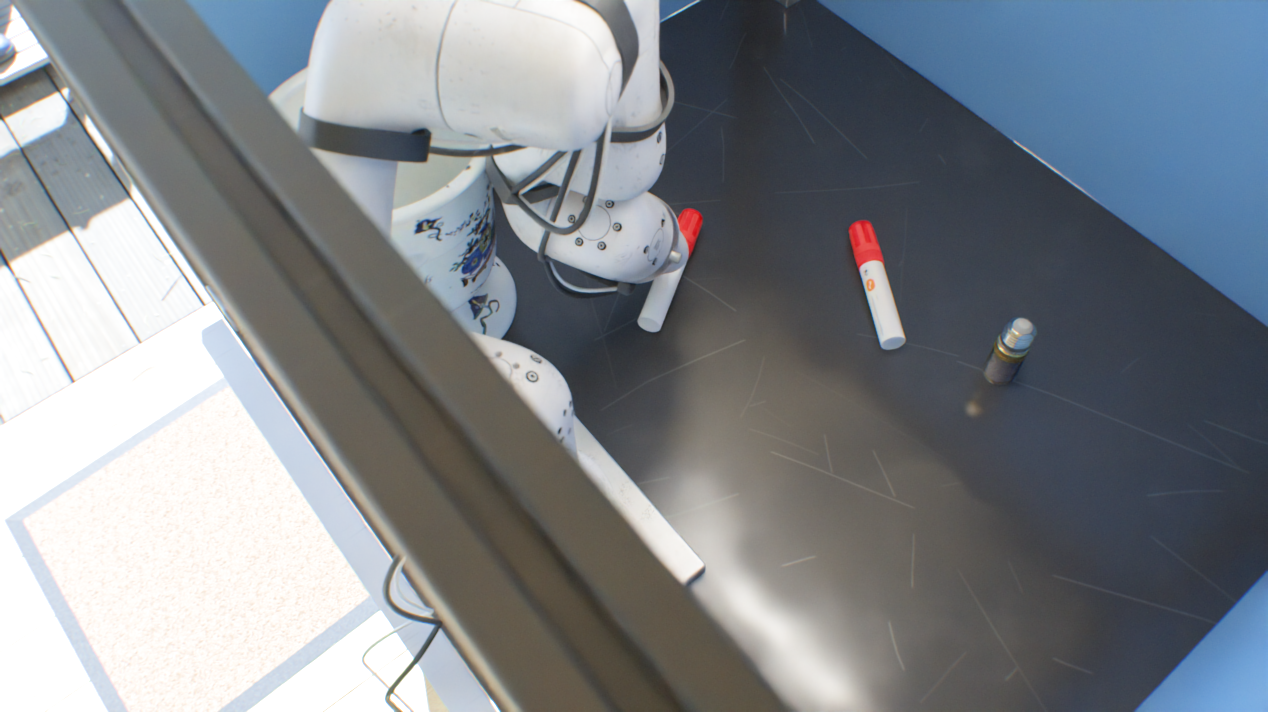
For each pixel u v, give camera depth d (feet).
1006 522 2.759
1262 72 2.625
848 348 3.073
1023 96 3.351
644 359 3.075
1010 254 3.244
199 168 0.831
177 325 6.578
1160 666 2.539
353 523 2.828
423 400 0.741
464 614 0.624
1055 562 2.694
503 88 1.700
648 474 2.870
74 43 0.921
